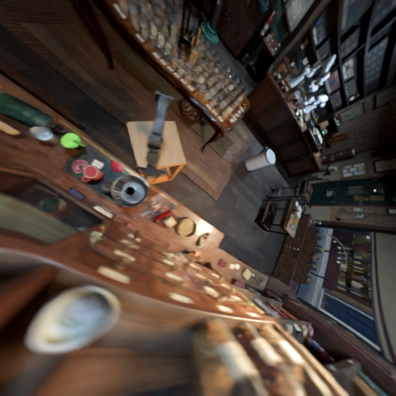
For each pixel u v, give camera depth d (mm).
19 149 494
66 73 1140
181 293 322
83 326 152
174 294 297
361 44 1877
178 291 323
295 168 3144
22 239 158
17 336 132
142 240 552
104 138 1352
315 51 2027
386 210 2082
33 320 137
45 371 142
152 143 499
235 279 1219
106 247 303
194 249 972
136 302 201
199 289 414
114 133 1409
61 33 1147
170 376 183
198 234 995
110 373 151
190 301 305
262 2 1810
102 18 1327
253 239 2617
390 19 1724
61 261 157
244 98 1568
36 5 1099
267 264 2866
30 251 140
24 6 1068
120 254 318
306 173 3035
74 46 1184
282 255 3010
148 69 1604
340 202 2907
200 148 2031
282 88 1948
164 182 1722
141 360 181
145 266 347
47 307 142
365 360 720
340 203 2894
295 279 2503
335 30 1903
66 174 586
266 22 2096
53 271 140
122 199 720
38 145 524
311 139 2274
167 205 880
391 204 2098
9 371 132
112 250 310
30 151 510
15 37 1023
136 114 1537
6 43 1000
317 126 3275
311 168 2840
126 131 1481
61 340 137
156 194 844
